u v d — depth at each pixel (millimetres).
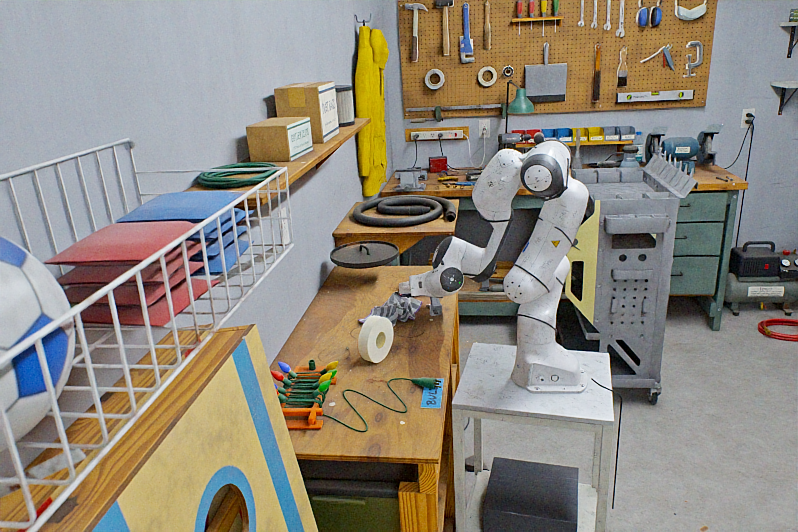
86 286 780
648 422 2806
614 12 3588
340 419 1493
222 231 934
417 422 1462
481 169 3933
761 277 3680
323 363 1759
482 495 2117
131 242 766
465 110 3900
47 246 876
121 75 1057
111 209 1026
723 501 2319
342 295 2224
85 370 957
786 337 3431
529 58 3739
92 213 968
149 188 1143
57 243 896
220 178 1259
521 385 1805
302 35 2108
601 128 3786
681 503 2323
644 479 2457
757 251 3696
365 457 1359
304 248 2112
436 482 1370
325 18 2414
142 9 1124
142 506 786
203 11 1368
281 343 1868
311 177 2203
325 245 2387
